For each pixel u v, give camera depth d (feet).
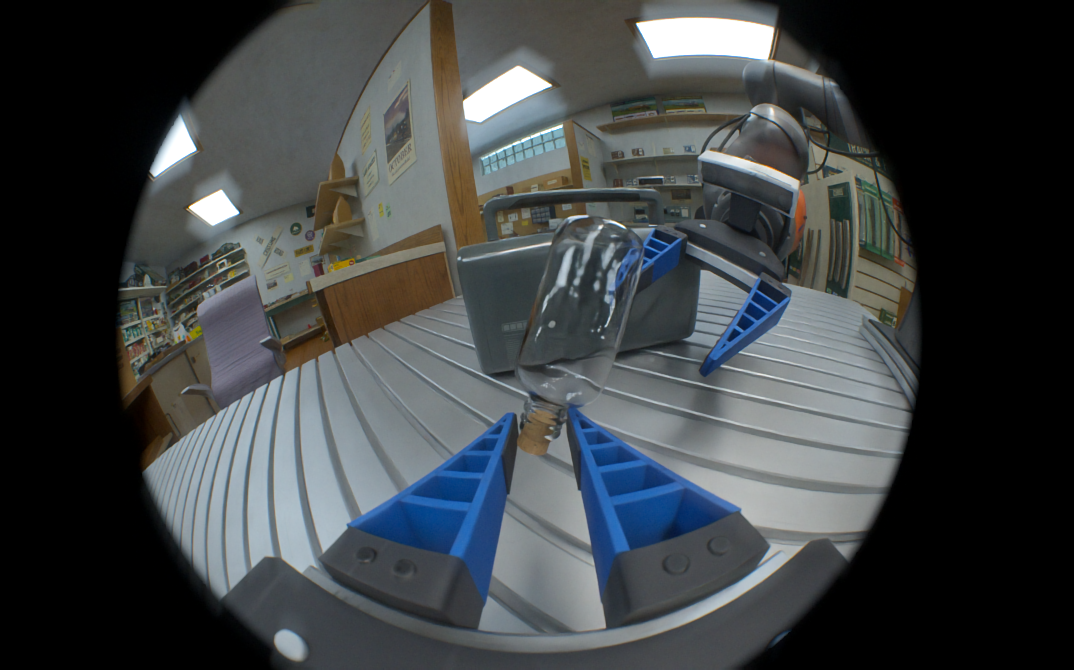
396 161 2.477
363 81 3.050
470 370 0.953
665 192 7.169
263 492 0.333
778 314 0.291
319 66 1.608
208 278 4.892
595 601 0.198
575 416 0.325
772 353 0.626
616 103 6.206
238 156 2.313
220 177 2.275
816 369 0.435
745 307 0.309
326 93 2.725
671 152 5.859
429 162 2.091
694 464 0.421
